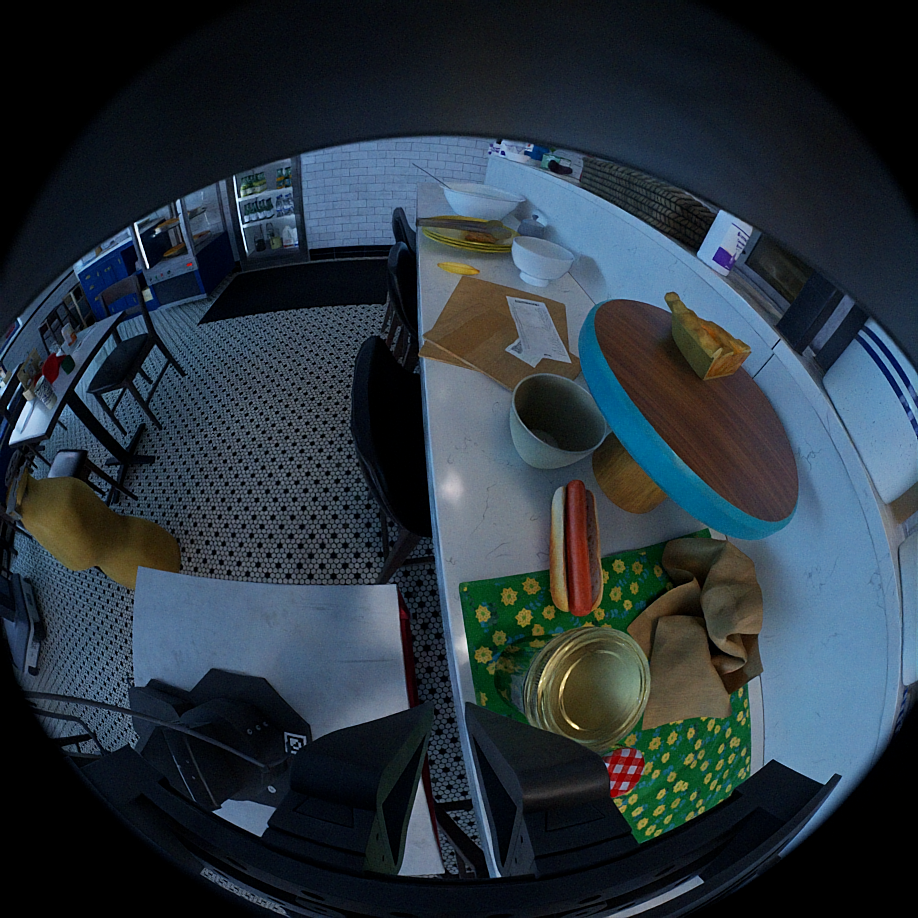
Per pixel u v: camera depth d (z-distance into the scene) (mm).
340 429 1384
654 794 133
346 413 1440
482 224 659
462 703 190
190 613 273
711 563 249
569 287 616
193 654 243
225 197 1491
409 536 622
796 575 197
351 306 1963
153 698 149
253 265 2180
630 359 197
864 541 113
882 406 94
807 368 194
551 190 676
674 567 277
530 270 535
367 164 1712
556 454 258
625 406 170
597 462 327
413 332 816
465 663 209
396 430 582
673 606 242
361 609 344
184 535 937
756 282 1306
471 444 327
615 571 271
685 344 214
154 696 154
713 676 165
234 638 278
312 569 1020
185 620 264
